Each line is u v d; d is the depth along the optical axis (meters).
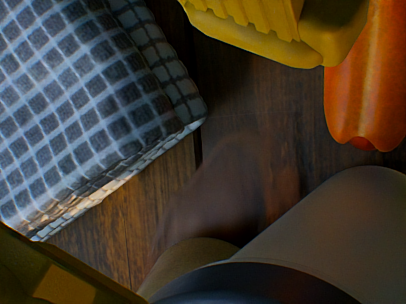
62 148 0.361
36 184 0.369
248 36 0.147
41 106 0.368
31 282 0.100
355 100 0.349
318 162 0.392
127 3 0.384
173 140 0.411
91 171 0.356
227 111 0.405
